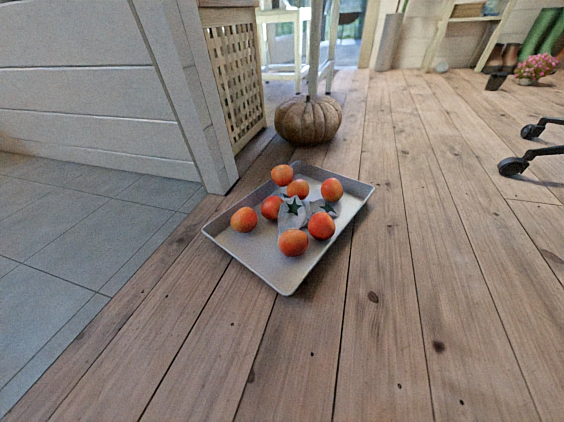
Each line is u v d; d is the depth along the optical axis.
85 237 0.626
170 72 0.485
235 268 0.518
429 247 0.530
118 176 0.873
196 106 0.533
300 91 1.582
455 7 1.585
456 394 0.329
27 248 0.607
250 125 0.987
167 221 0.656
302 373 0.359
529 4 1.595
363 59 2.114
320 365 0.366
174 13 0.427
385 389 0.337
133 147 0.785
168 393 0.350
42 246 0.609
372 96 1.467
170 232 0.620
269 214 0.594
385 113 1.217
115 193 0.784
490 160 0.799
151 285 0.497
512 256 0.498
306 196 0.657
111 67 0.581
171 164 0.785
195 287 0.487
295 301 0.450
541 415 0.307
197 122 0.558
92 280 0.517
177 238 0.602
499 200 0.639
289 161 0.882
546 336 0.378
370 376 0.350
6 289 0.512
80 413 0.338
